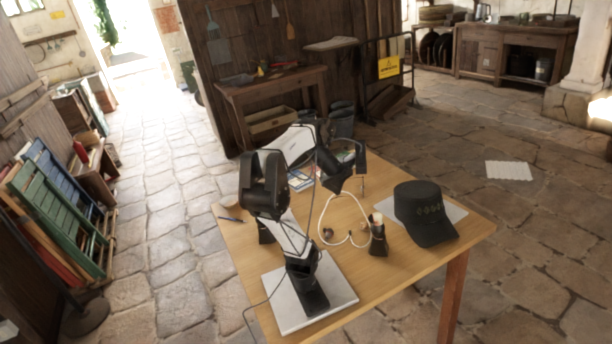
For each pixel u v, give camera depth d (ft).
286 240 2.426
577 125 9.796
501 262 5.835
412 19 19.209
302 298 2.797
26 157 6.594
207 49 9.702
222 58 9.741
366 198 4.063
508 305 5.061
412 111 12.865
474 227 3.322
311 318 2.647
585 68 9.443
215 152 12.262
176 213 8.960
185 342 5.383
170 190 10.192
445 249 3.127
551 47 11.218
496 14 13.032
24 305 5.196
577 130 9.635
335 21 11.261
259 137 10.108
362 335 5.050
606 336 4.308
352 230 3.584
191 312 5.927
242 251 3.552
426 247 3.139
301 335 2.571
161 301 6.256
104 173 12.236
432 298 5.430
